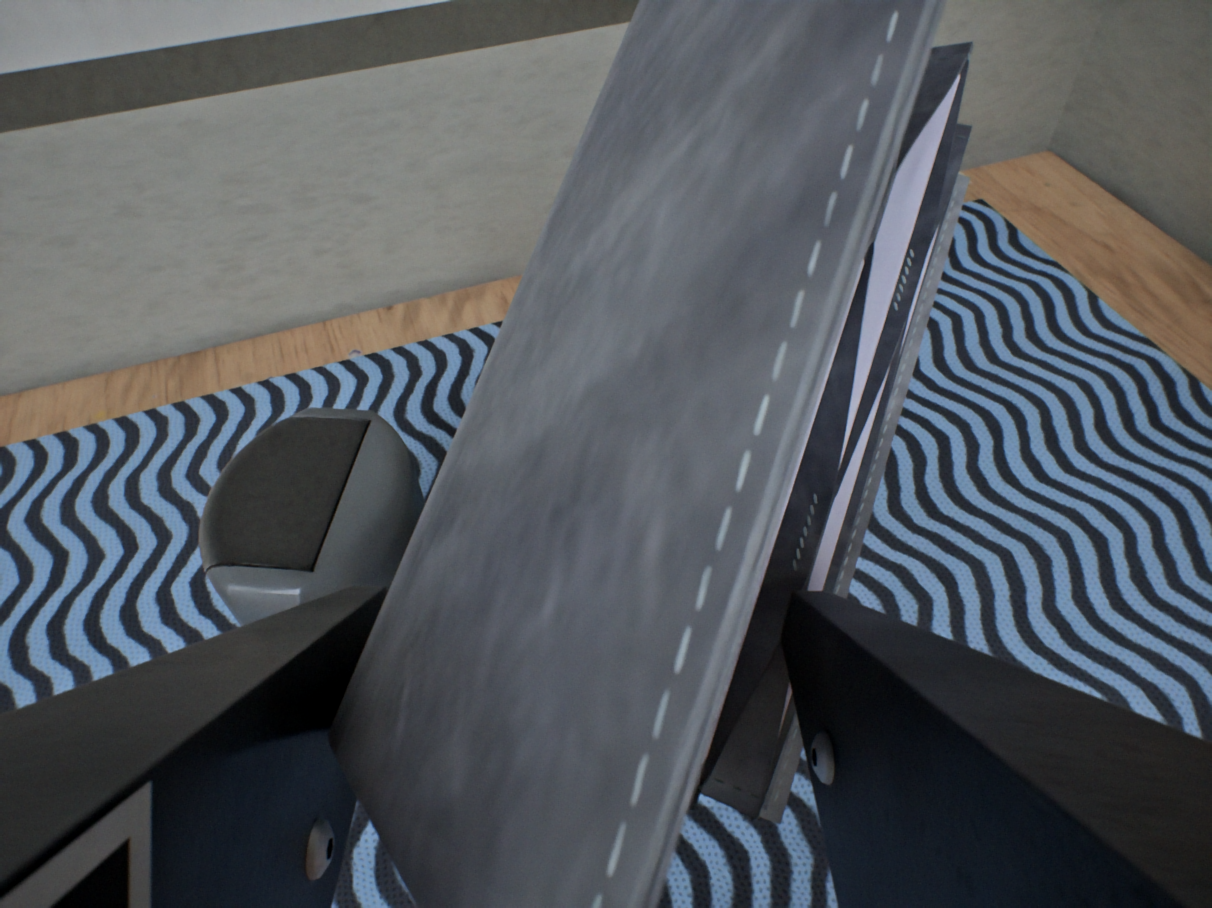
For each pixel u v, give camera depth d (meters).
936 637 0.092
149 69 0.335
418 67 0.369
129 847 0.052
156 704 0.068
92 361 0.420
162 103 0.346
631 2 0.380
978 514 0.333
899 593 0.311
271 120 0.365
